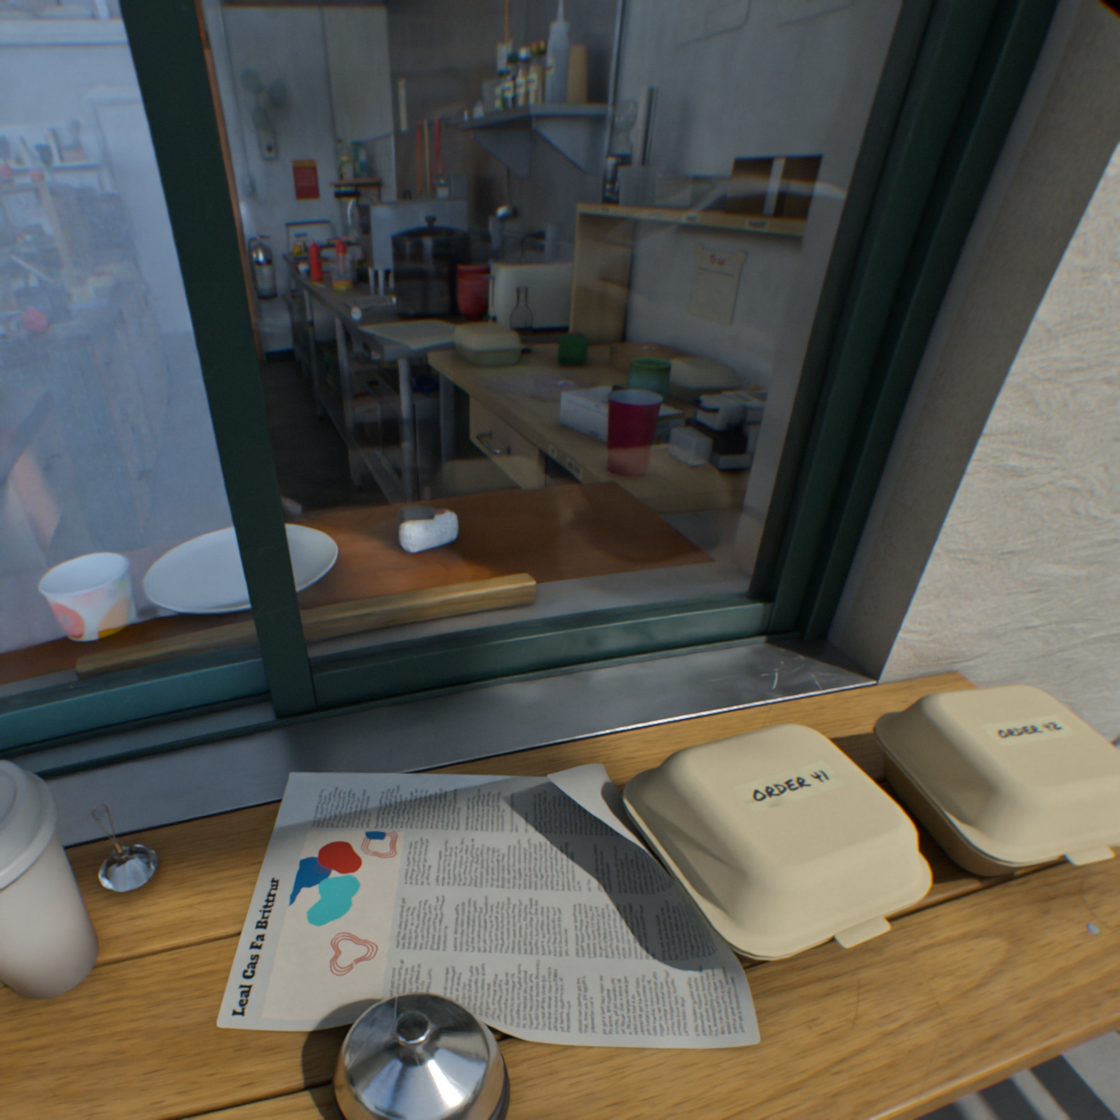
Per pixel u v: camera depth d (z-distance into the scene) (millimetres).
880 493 538
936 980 387
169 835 484
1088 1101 1258
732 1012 375
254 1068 365
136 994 397
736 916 364
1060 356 413
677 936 414
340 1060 328
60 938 371
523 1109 348
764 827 369
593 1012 383
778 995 386
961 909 421
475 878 450
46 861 344
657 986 393
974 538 506
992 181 394
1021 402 430
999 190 392
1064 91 350
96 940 415
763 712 564
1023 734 421
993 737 419
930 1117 1261
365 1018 335
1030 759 404
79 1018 386
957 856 434
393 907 436
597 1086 354
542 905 435
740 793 387
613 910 430
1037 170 371
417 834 477
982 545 513
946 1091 342
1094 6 325
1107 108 335
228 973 406
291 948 417
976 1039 359
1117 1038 1346
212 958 414
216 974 406
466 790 506
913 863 373
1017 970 388
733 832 369
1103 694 717
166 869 463
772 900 351
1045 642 622
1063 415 446
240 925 430
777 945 357
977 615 569
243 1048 373
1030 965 390
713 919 371
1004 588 554
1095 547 549
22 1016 387
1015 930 408
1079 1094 1269
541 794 502
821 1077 351
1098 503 514
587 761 526
